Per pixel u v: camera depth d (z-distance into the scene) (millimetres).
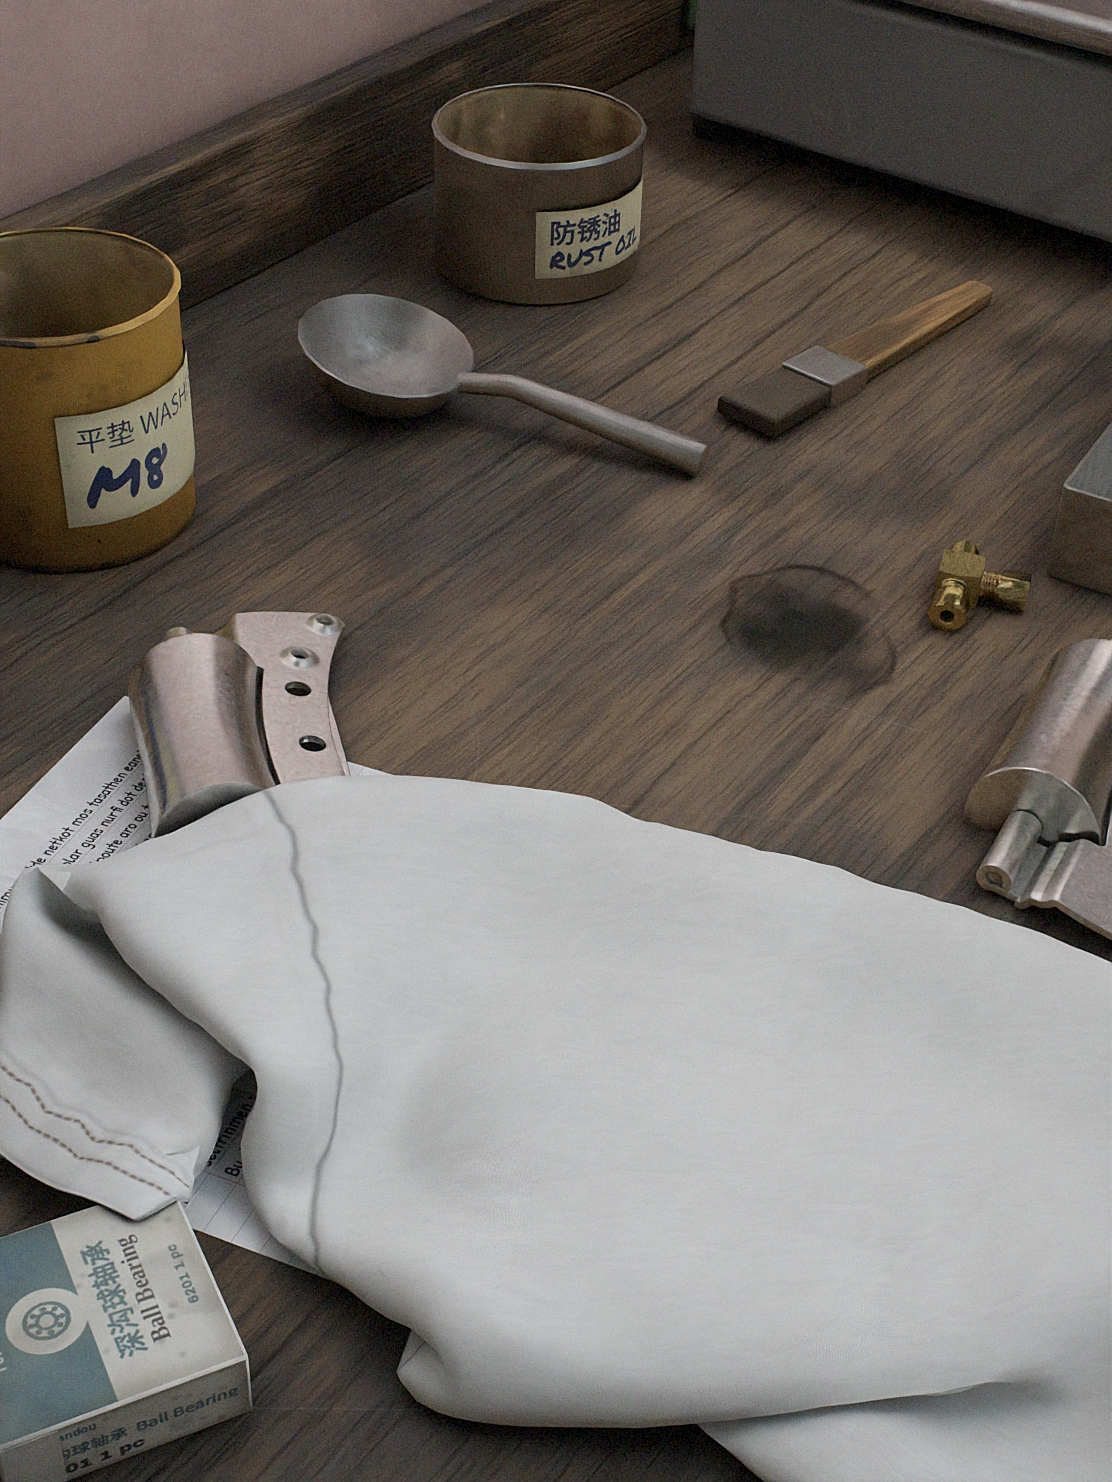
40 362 659
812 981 540
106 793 618
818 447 787
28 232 715
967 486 768
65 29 775
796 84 953
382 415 782
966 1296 456
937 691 670
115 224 804
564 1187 482
